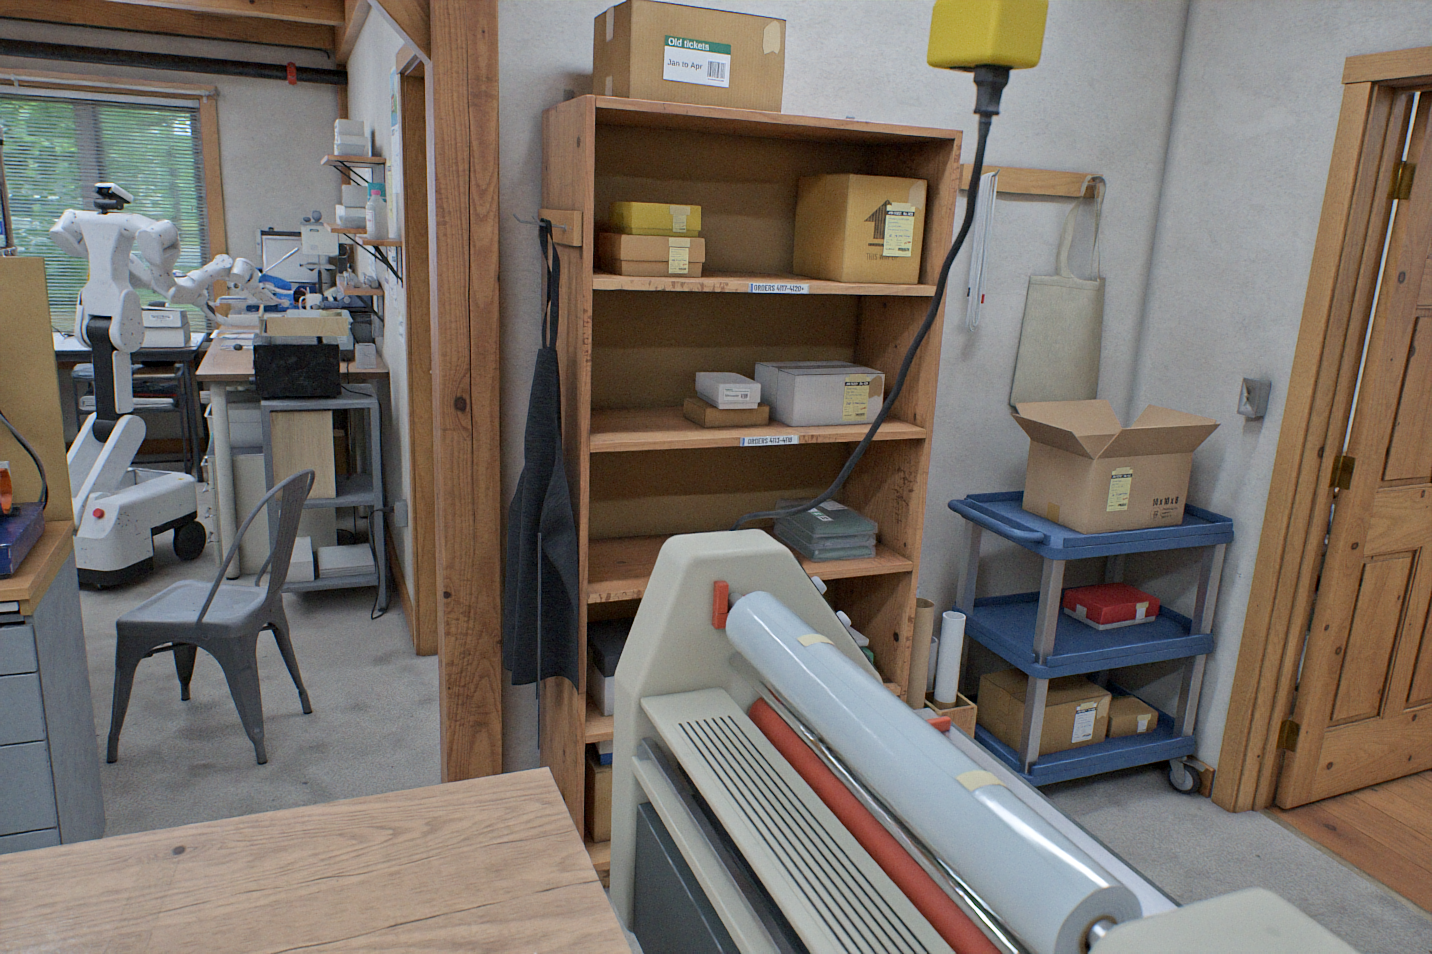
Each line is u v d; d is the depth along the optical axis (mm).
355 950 1062
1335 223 2618
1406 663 3111
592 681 2551
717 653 1413
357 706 3396
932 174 2457
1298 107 2715
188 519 4584
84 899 1118
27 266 2223
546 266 2417
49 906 1104
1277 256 2795
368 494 4129
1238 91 2883
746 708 1454
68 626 2301
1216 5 2936
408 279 3459
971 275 2929
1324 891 2675
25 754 2058
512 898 1154
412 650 3840
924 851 993
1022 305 3064
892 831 1037
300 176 6433
